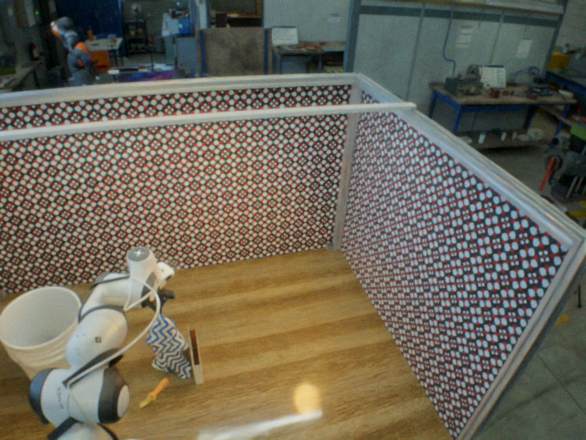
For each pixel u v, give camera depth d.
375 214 1.880
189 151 1.806
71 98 1.492
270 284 2.111
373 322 1.930
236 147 1.864
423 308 1.571
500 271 1.139
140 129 1.683
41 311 1.532
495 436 2.275
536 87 5.191
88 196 1.778
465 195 1.252
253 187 2.012
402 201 1.631
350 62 4.785
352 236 2.177
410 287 1.650
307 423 1.494
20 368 1.586
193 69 7.152
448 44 4.982
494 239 1.149
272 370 1.683
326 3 6.707
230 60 4.680
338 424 1.496
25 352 1.280
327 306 2.003
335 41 7.127
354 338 1.845
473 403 1.316
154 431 1.427
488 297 1.200
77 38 3.793
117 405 0.806
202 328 1.847
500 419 2.368
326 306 2.003
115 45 6.978
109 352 0.867
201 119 1.245
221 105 1.731
